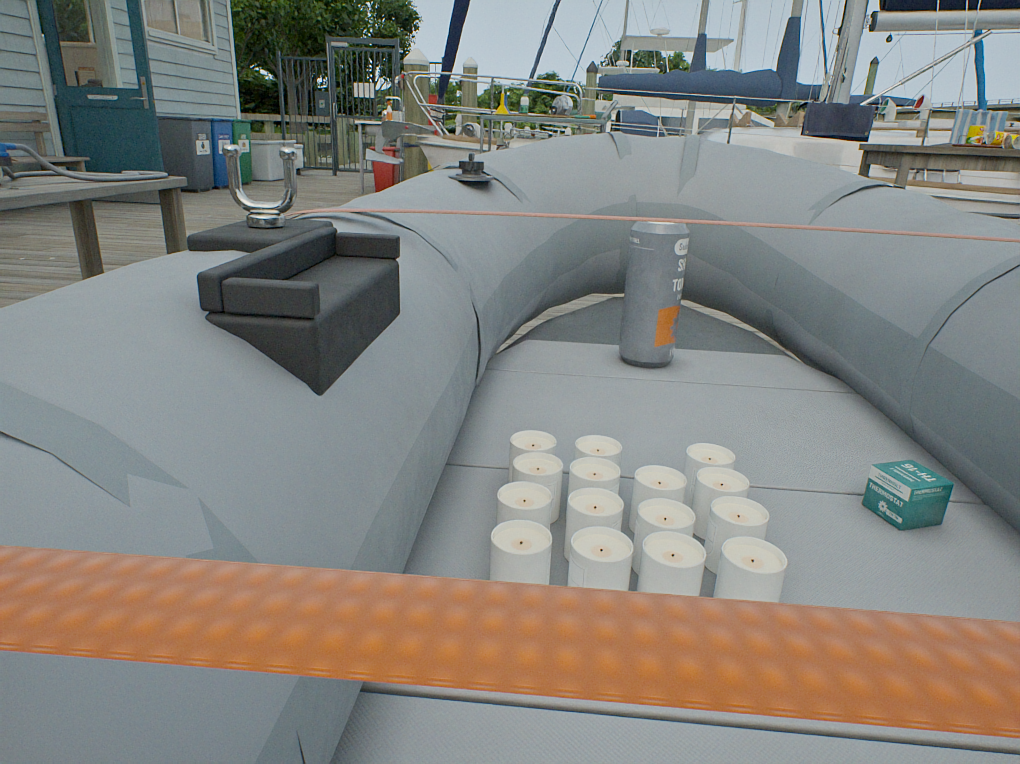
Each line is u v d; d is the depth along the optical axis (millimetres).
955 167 3723
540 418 1081
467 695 547
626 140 1668
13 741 220
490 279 1203
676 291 1289
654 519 698
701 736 516
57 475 296
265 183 9805
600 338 1509
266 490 391
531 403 1140
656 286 1272
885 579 714
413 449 616
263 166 10092
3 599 153
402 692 550
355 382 563
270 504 388
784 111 12573
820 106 5712
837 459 983
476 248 1202
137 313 454
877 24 6846
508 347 1474
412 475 613
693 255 1628
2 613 149
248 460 392
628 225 1618
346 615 151
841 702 132
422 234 1016
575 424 1064
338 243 705
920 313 1053
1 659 230
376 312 639
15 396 323
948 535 800
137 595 155
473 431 1024
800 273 1394
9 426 305
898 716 129
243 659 138
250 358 474
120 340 411
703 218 1592
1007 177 6014
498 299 1238
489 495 846
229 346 469
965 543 786
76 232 2701
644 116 12070
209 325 481
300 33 47909
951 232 1160
